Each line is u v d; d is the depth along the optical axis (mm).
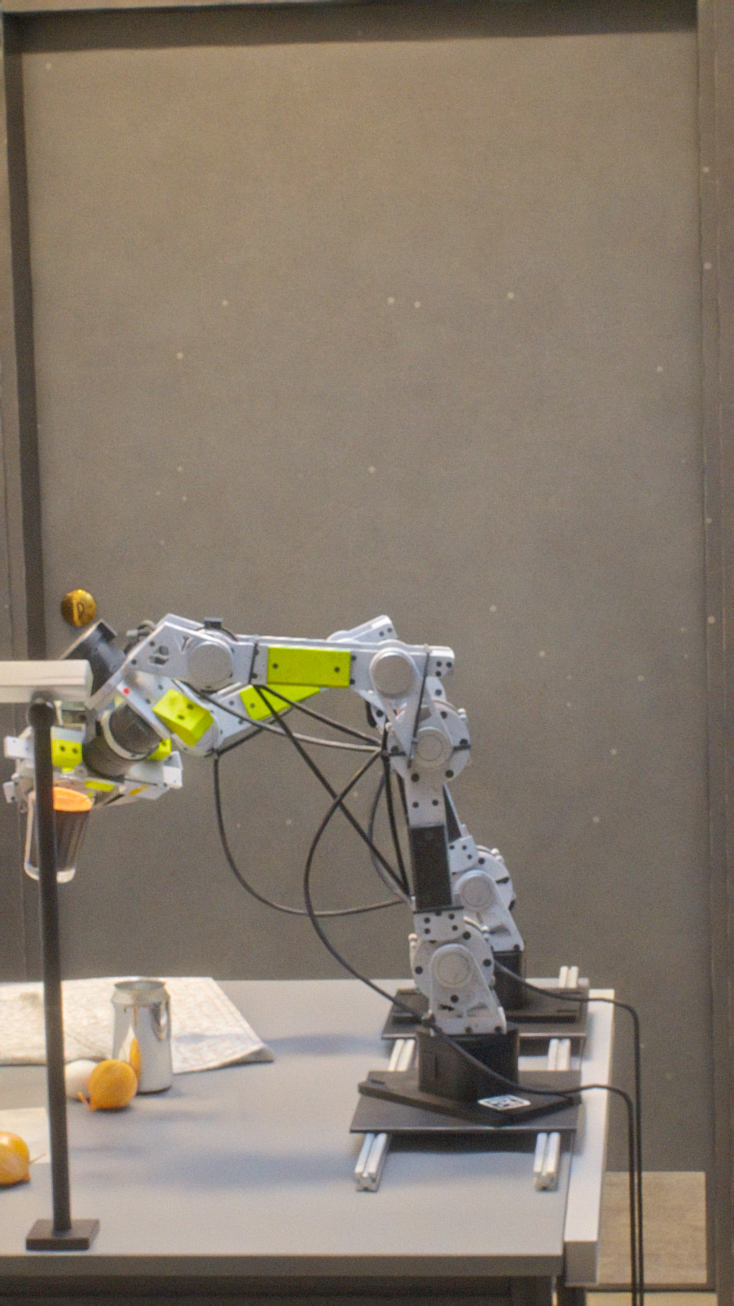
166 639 3367
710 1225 5543
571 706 5451
